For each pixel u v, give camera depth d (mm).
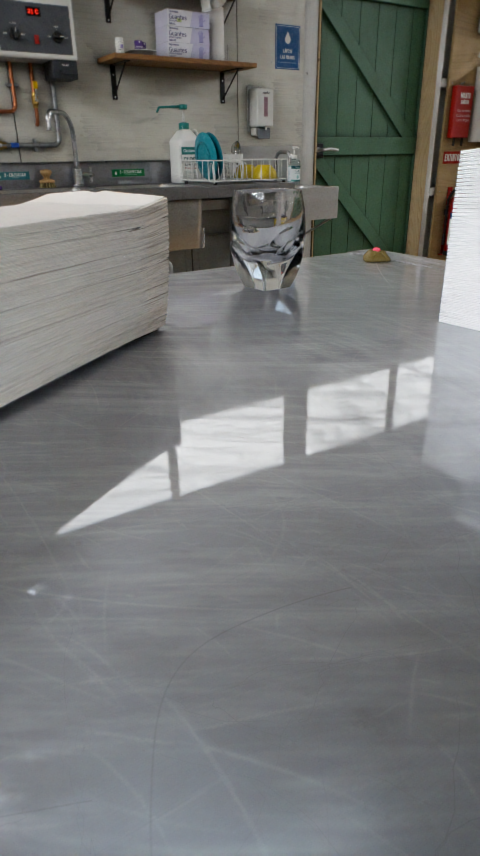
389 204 4087
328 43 3430
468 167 466
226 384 388
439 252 4309
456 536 232
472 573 212
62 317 381
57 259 369
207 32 2754
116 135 2850
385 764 146
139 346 466
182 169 2867
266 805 137
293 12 3113
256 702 163
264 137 3179
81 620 193
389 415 339
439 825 133
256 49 3074
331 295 624
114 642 184
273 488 267
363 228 4013
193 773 145
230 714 160
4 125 2588
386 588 205
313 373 405
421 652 179
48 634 187
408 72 3799
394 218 4154
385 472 279
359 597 201
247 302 599
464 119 3937
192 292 645
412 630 187
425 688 167
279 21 3089
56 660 178
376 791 140
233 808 137
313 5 3173
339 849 129
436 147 4044
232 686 168
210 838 131
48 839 131
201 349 457
